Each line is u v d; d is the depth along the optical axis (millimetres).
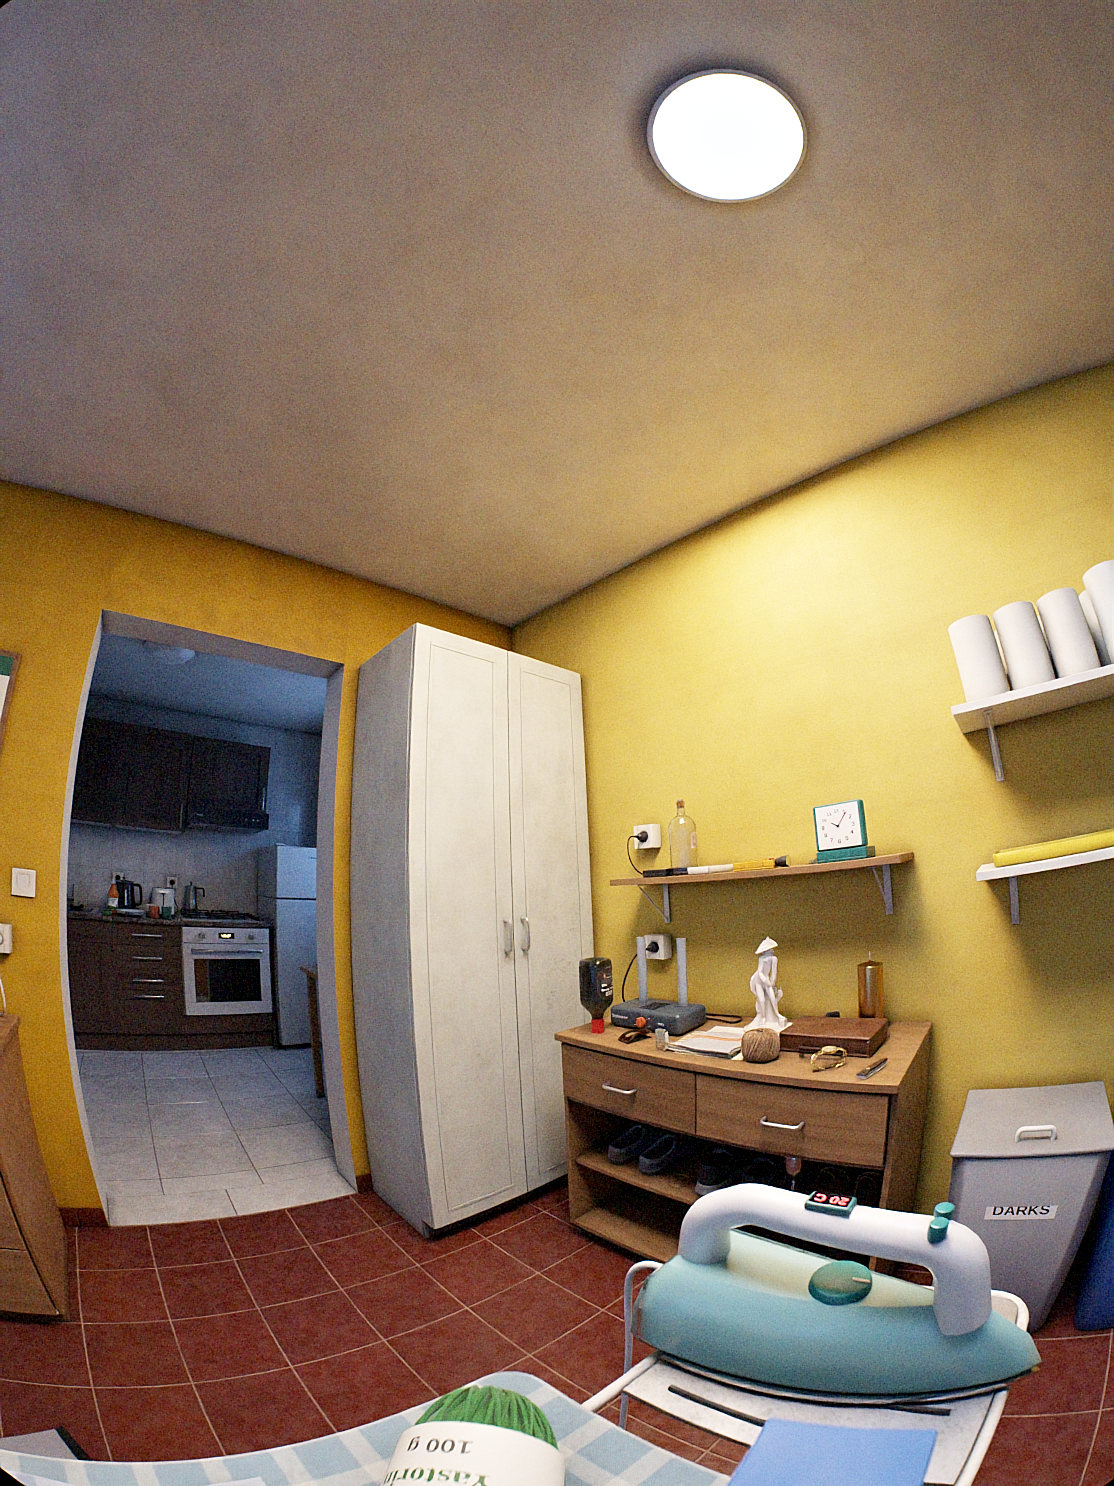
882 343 992
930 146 437
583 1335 776
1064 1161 503
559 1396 162
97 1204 809
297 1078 2505
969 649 971
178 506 1460
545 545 1959
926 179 518
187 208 545
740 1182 1092
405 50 351
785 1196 234
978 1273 130
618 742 2015
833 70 344
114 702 3122
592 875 2005
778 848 1491
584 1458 106
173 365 931
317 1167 1568
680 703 1834
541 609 2457
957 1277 134
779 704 1560
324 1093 2306
